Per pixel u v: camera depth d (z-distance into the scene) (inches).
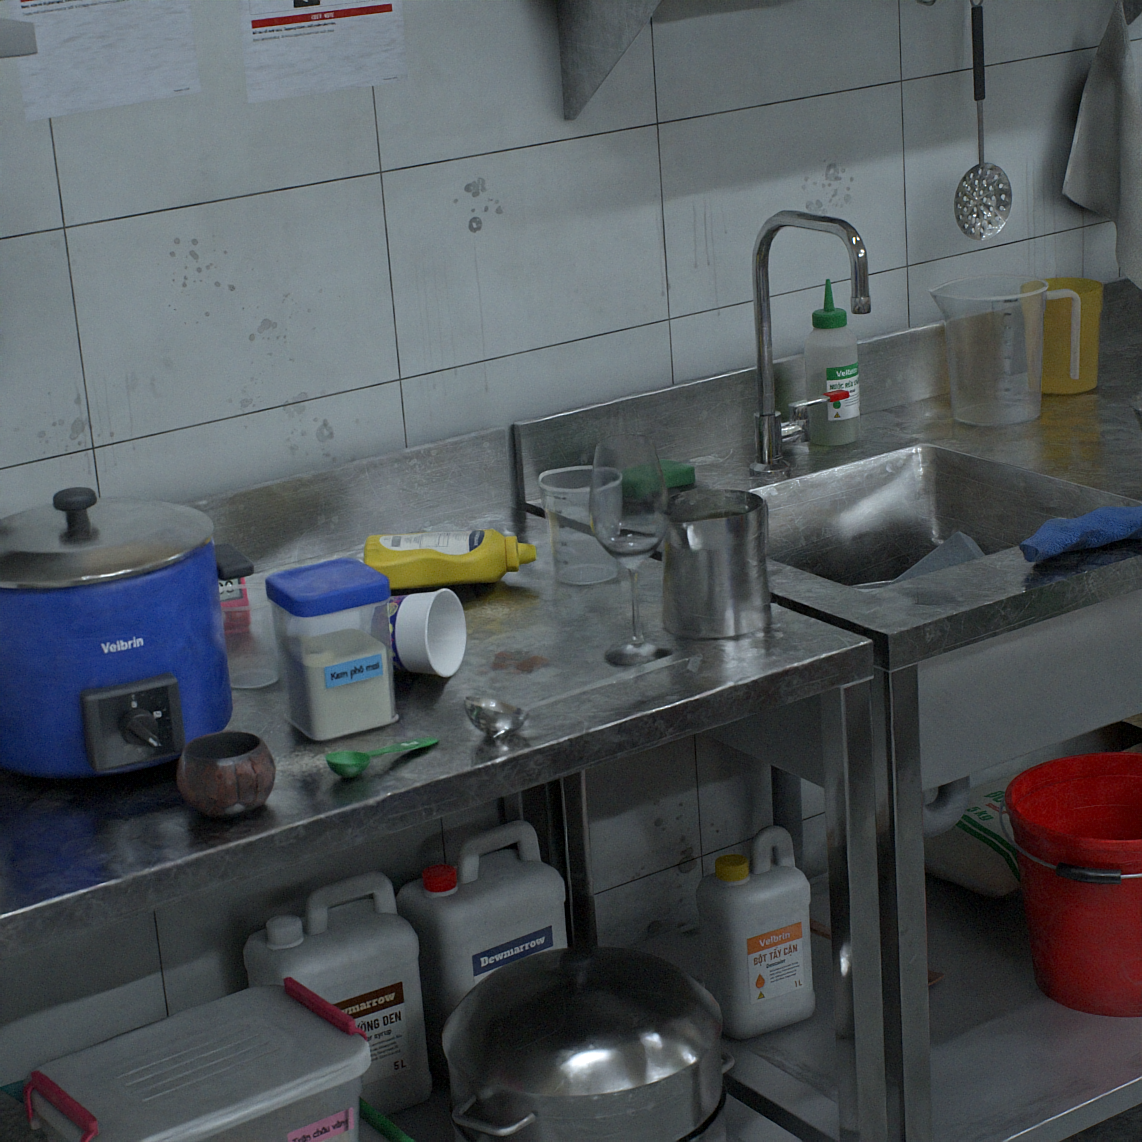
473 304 124.91
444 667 105.64
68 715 94.91
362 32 118.38
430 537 116.02
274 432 120.39
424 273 123.01
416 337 123.53
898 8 135.57
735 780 140.85
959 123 139.62
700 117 130.01
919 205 139.31
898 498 132.49
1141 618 120.74
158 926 122.67
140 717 94.26
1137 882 123.76
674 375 132.61
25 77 109.95
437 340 124.22
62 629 93.90
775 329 135.64
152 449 117.06
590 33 122.07
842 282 137.48
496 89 123.04
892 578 133.46
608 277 129.00
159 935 122.81
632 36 119.34
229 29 114.74
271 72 116.27
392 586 114.62
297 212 118.58
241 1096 98.56
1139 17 145.33
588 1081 107.32
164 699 95.10
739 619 106.85
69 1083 100.68
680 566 106.71
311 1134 101.10
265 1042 102.62
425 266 122.96
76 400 114.48
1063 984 127.95
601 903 137.51
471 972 123.66
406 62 119.98
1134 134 141.42
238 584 111.90
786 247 134.86
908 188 138.62
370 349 122.29
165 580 95.00
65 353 113.71
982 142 137.21
